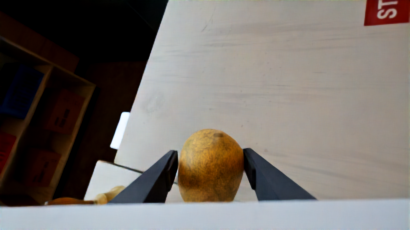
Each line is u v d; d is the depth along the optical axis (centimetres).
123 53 200.0
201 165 11.2
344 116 35.5
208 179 11.1
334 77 38.0
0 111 158.3
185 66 54.4
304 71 40.7
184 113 50.2
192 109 49.5
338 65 38.3
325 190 33.6
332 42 40.0
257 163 10.9
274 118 40.5
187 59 54.9
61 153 202.3
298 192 7.7
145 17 139.8
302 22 43.8
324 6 42.8
